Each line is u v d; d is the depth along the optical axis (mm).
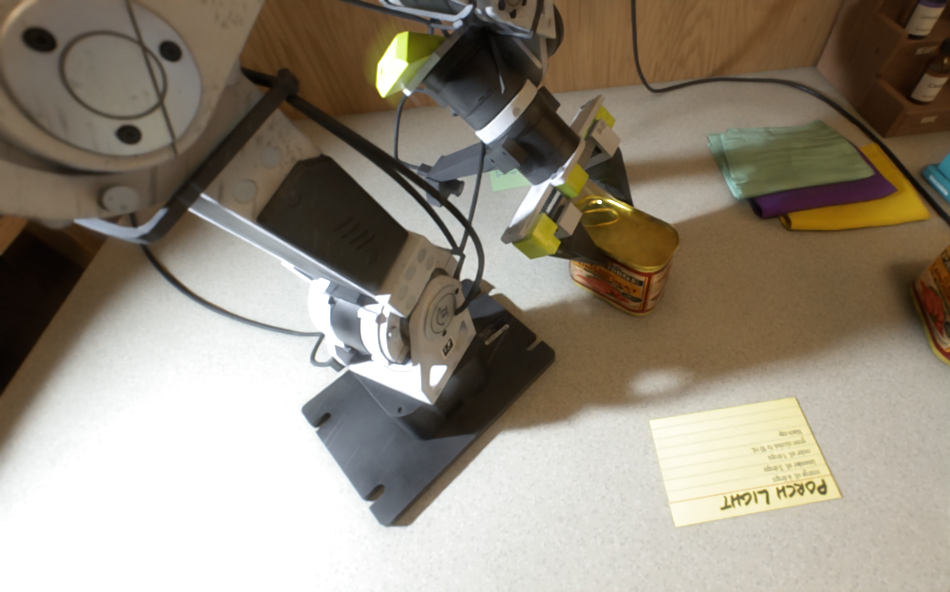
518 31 318
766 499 326
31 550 315
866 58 602
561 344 409
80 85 98
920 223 496
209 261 479
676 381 385
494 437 358
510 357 392
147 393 387
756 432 356
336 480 340
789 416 364
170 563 309
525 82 320
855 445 350
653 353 402
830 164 522
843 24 635
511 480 338
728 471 339
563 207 344
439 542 314
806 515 320
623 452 349
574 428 362
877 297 435
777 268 460
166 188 130
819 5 640
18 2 87
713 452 347
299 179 167
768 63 701
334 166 180
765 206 493
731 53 677
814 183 502
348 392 375
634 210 405
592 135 365
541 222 311
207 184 135
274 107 145
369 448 346
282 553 311
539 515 323
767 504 324
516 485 336
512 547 311
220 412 375
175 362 405
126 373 399
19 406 382
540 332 418
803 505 324
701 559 305
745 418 363
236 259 481
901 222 490
